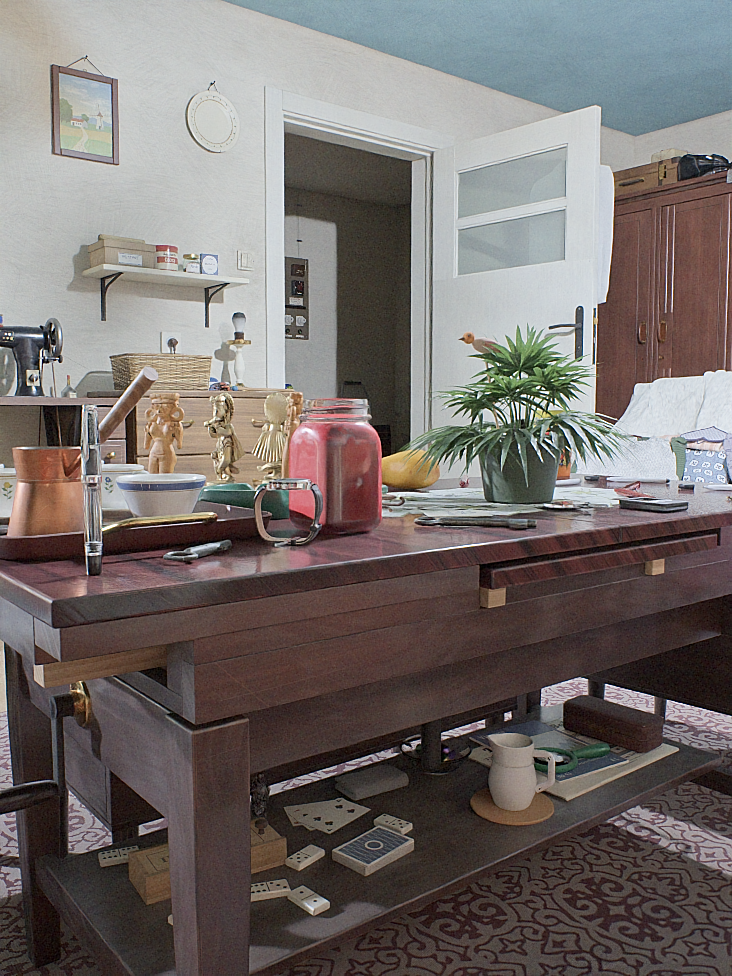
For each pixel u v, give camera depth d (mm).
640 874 1330
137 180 3326
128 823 1128
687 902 1252
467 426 1246
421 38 3803
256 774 1175
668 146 5028
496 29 3708
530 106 4623
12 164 3039
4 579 643
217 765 685
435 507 1098
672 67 4105
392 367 7078
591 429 1056
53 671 700
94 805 1160
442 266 4218
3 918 1210
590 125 3590
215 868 691
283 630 716
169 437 1133
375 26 3683
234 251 3606
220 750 686
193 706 672
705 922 1201
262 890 969
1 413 3079
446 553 772
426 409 4410
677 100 4544
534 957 1127
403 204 6883
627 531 938
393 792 1242
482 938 1169
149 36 3312
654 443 3362
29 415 3140
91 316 3255
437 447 1089
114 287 3301
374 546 784
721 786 1344
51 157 3120
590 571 904
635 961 1116
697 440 3310
